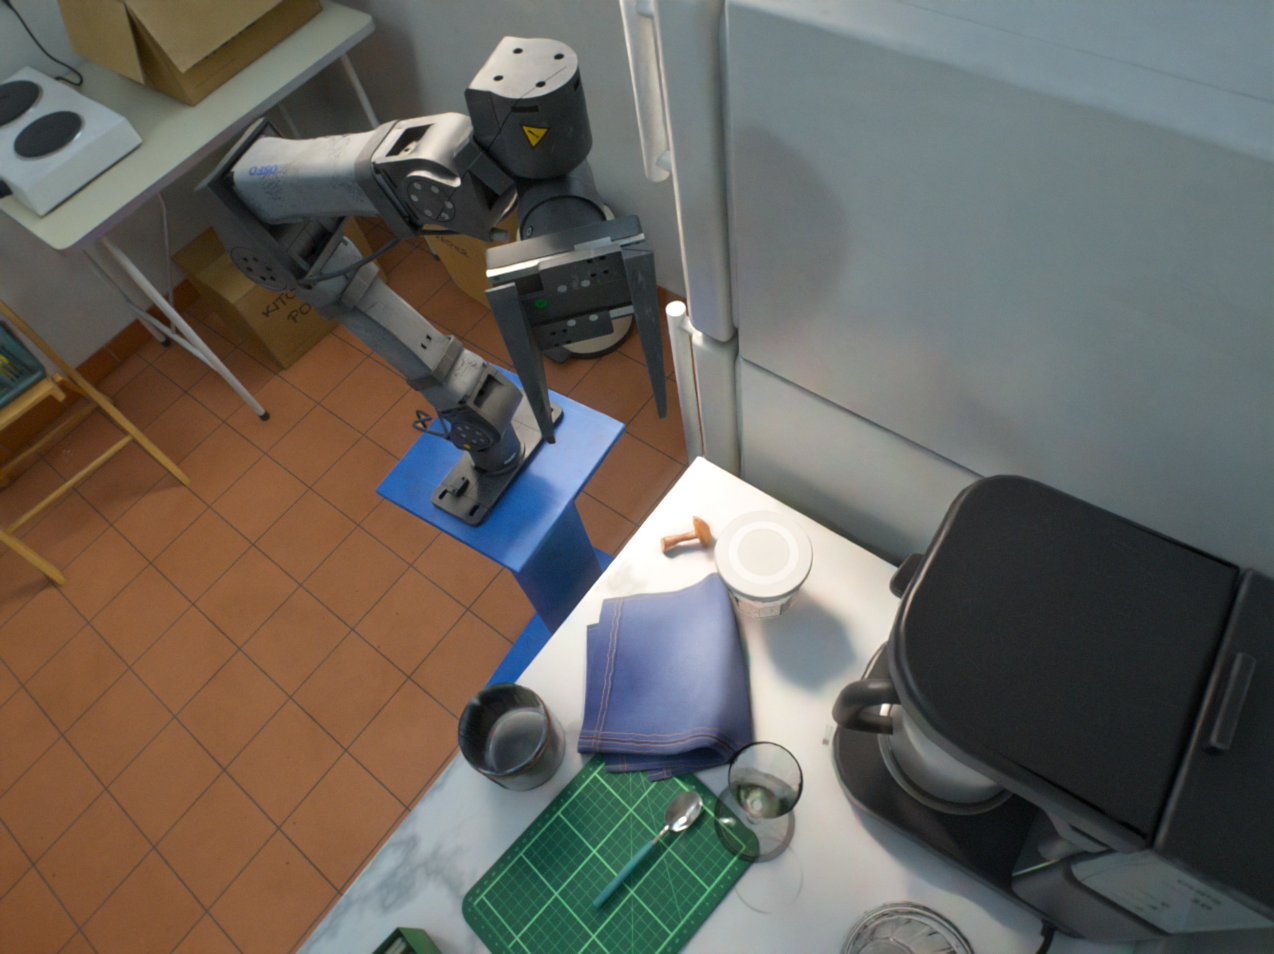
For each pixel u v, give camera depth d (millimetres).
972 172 497
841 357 719
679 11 545
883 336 663
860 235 595
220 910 1632
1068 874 548
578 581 1213
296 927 1598
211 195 653
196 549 2098
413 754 1748
